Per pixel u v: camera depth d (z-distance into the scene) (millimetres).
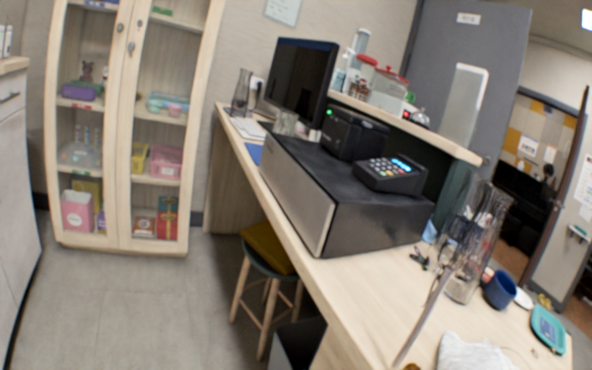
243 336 994
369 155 662
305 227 426
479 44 1501
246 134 892
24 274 458
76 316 612
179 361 751
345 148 607
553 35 2049
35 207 833
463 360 223
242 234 886
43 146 816
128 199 936
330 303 326
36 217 798
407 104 1679
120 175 886
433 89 1853
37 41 635
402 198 517
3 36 281
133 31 741
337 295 344
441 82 1790
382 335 295
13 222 417
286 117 929
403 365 255
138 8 720
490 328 349
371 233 456
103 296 779
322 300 340
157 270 1086
